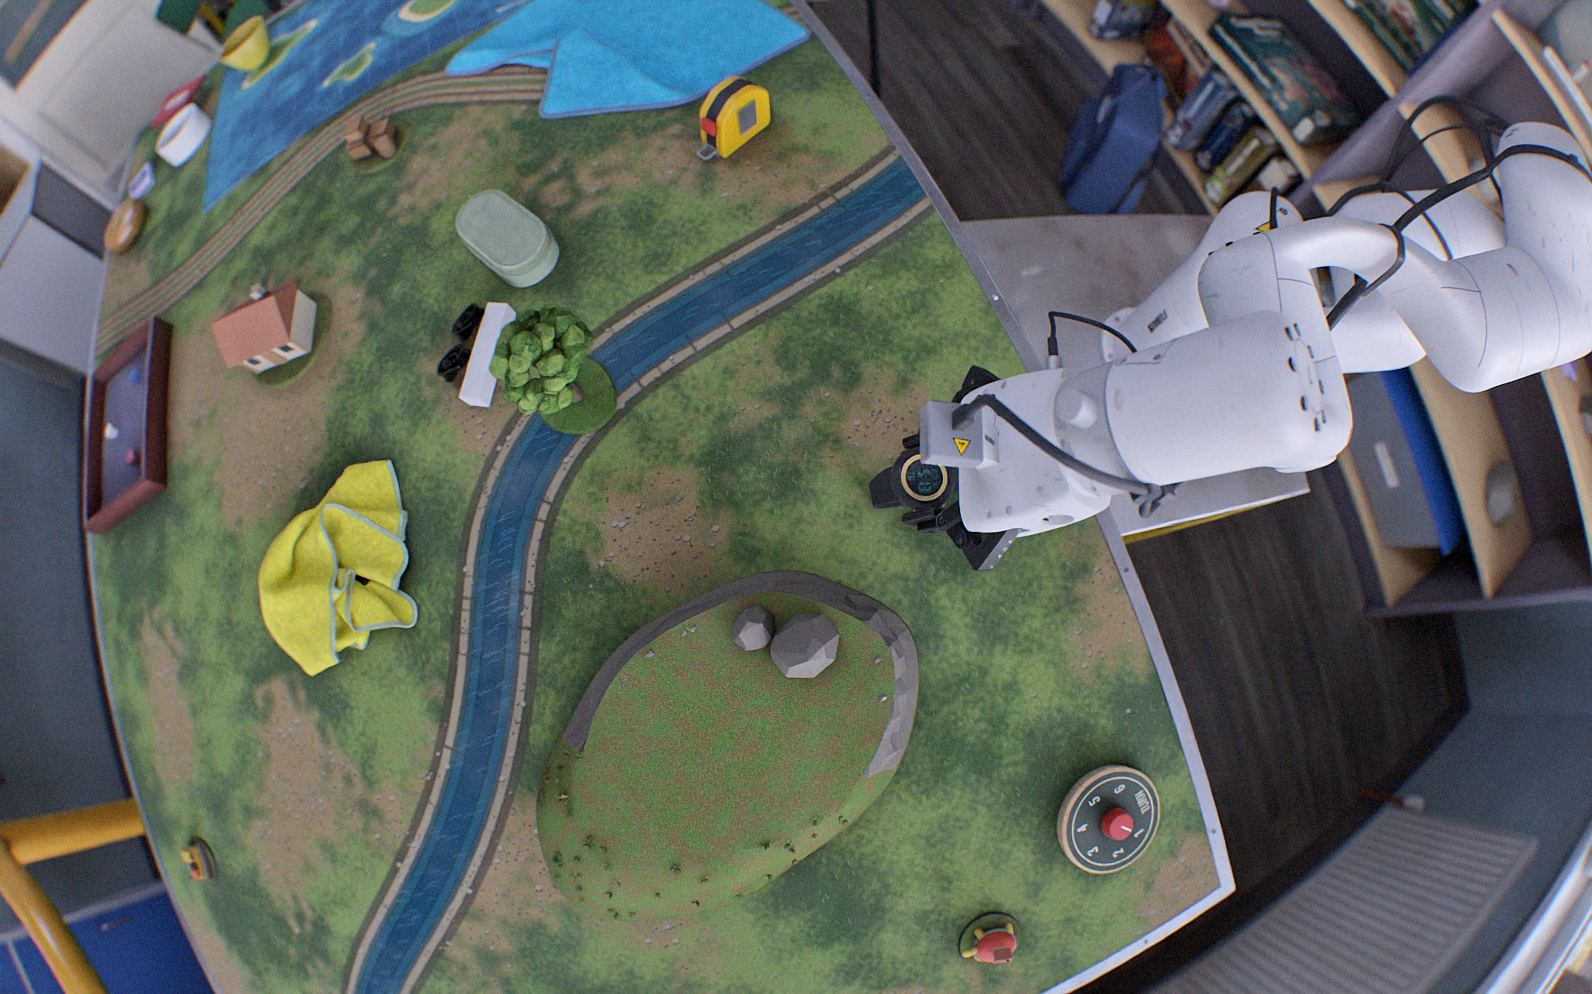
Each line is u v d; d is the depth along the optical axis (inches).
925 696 20.84
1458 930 25.69
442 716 20.62
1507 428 38.24
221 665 20.68
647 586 21.28
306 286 22.99
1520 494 38.23
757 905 19.85
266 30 24.05
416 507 21.62
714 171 23.46
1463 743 46.71
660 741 18.93
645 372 22.27
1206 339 10.51
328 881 19.56
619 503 21.65
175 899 18.86
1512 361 8.37
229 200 23.99
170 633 20.80
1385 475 48.85
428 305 22.72
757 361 22.33
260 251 23.37
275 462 21.87
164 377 22.16
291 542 20.12
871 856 20.10
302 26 26.01
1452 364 9.91
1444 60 21.52
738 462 21.84
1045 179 62.67
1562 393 24.81
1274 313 9.61
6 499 38.80
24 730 34.48
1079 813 19.65
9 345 35.74
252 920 19.06
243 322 19.50
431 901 19.62
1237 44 41.61
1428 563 51.91
